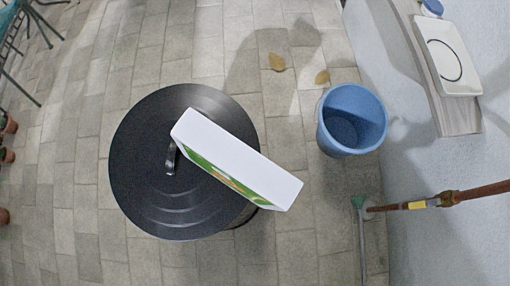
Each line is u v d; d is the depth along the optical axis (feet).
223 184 1.475
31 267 2.998
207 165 1.156
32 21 4.635
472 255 1.382
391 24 2.476
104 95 3.785
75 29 4.296
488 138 1.293
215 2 4.190
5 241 3.111
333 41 3.863
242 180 0.968
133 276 3.014
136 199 1.470
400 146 2.705
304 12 4.064
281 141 3.454
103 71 3.913
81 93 3.826
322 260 3.014
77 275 2.999
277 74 3.724
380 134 2.707
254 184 0.970
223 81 3.728
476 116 1.335
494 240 1.156
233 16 4.085
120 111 3.681
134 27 4.140
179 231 1.427
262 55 3.823
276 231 3.149
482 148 1.366
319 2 4.115
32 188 3.392
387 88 2.878
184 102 1.625
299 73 3.718
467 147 1.547
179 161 1.504
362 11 3.150
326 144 2.978
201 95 1.648
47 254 3.078
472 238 1.420
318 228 3.129
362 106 3.052
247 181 0.969
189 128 0.982
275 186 0.979
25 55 4.281
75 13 4.459
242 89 3.680
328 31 3.921
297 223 3.161
